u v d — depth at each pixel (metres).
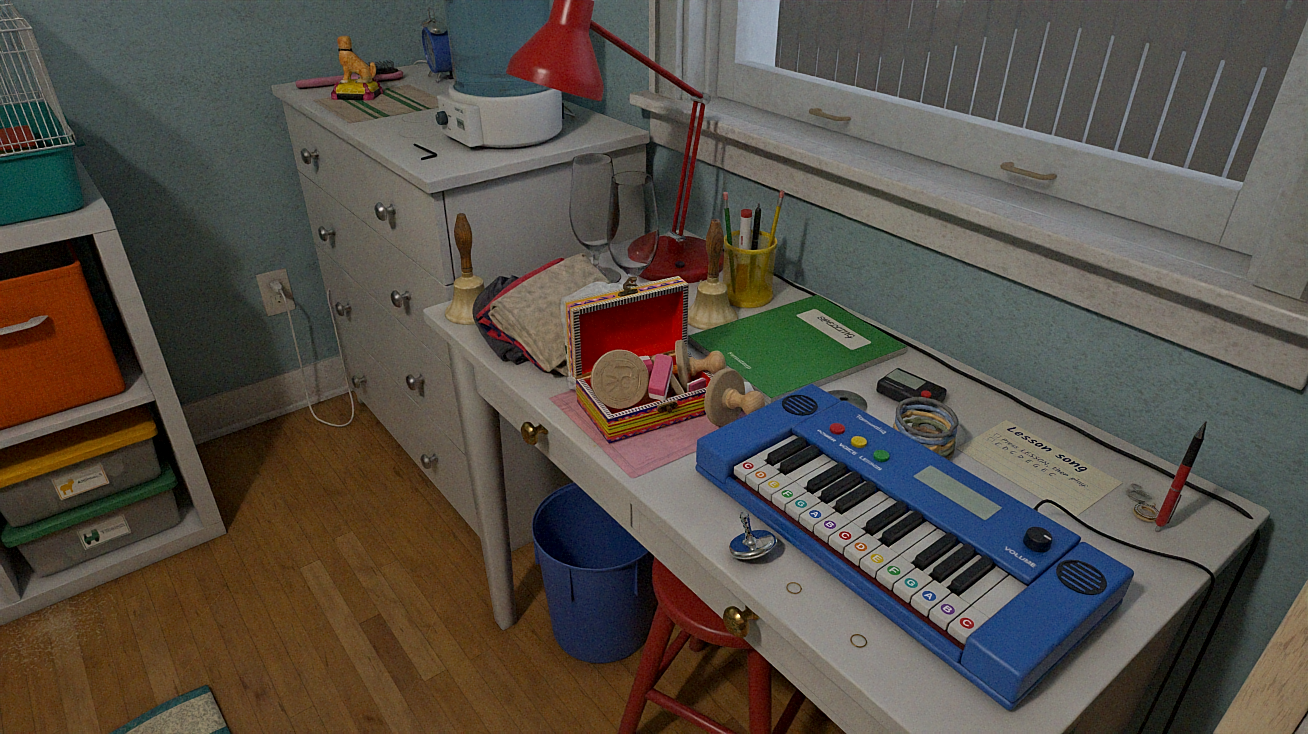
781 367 1.127
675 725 1.459
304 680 1.536
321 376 2.288
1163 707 1.120
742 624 0.851
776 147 1.285
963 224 1.107
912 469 0.878
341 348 2.181
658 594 1.200
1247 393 0.911
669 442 1.000
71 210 1.441
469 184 1.366
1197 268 0.894
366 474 2.042
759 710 1.193
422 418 1.802
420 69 1.986
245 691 1.516
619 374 1.008
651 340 1.107
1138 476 0.949
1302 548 0.917
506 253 1.482
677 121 1.505
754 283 1.358
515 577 1.754
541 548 1.450
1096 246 0.945
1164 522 0.860
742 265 1.262
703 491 0.926
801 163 1.300
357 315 1.949
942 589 0.751
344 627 1.641
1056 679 0.717
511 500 1.751
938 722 0.682
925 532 0.814
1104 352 1.024
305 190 1.954
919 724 0.680
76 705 1.491
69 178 1.416
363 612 1.673
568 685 1.528
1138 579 0.815
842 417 0.958
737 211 1.476
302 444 2.144
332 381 2.315
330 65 1.983
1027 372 1.119
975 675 0.701
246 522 1.896
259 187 2.000
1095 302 0.998
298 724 1.459
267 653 1.588
